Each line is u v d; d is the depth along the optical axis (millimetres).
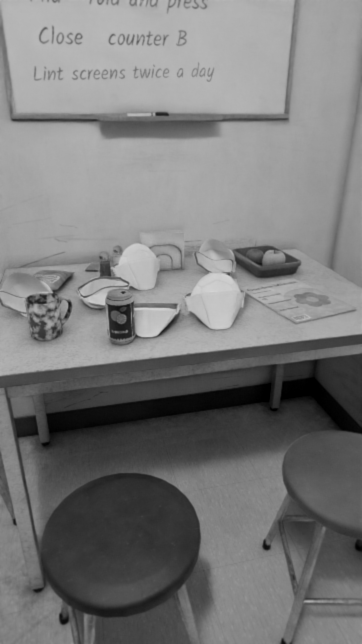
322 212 1759
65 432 1898
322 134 1627
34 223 1525
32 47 1305
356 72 1562
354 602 1089
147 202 1584
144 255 1368
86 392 1856
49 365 965
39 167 1455
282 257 1477
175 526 926
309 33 1474
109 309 1009
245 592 1272
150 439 1860
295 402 2097
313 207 1741
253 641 1155
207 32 1393
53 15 1285
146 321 1075
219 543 1416
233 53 1436
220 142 1555
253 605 1239
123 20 1329
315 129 1614
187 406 2003
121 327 1022
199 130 1522
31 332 1066
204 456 1770
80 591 808
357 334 1105
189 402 1996
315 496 1002
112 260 1644
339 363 1888
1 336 1087
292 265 1467
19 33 1284
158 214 1611
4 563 1351
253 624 1193
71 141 1445
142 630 1179
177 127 1502
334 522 956
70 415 1879
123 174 1525
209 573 1324
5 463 1057
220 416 2000
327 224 1787
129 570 838
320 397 2063
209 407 2035
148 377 1058
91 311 1222
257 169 1626
